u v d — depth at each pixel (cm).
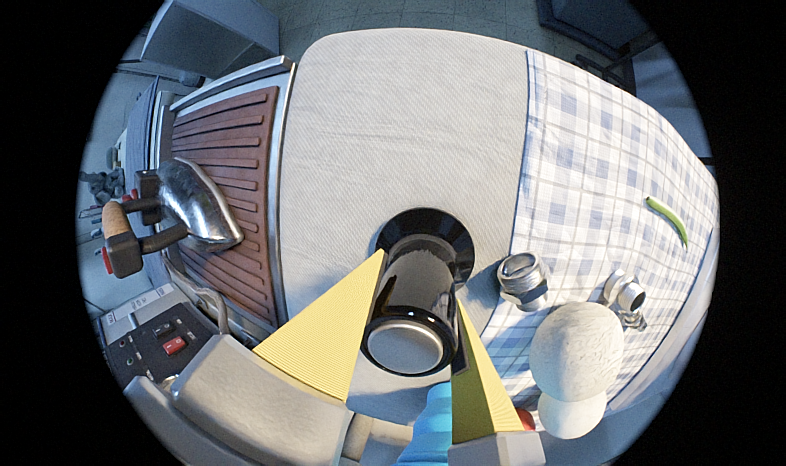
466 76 9.0
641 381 8.2
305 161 12.1
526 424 10.6
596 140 7.9
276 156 15.2
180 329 15.9
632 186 7.6
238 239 16.3
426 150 10.5
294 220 13.3
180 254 24.6
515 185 9.9
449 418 9.8
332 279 13.8
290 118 11.7
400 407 16.7
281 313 19.7
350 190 11.9
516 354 12.2
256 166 15.0
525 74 8.1
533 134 8.9
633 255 8.5
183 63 51.7
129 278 36.9
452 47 8.6
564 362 6.8
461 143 10.0
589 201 8.8
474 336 5.7
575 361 6.3
